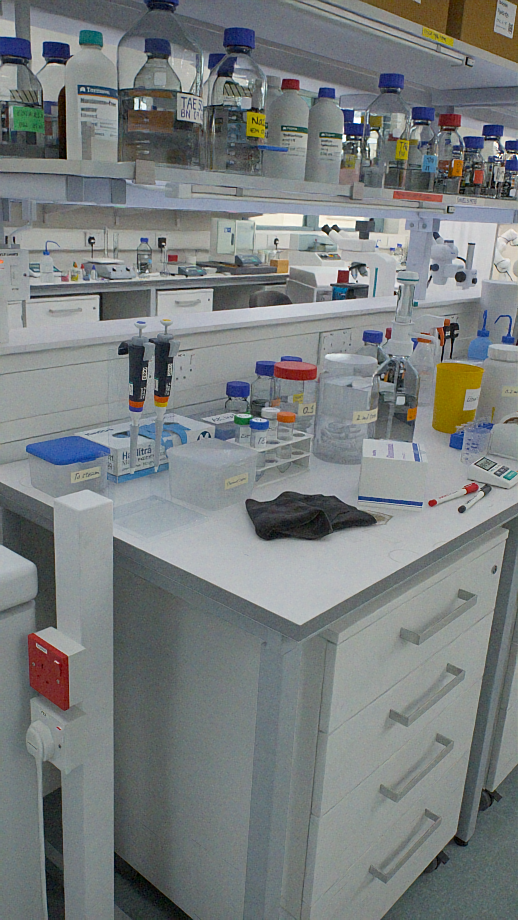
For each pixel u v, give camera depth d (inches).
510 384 74.04
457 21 67.40
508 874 68.98
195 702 53.31
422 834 62.03
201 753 54.03
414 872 62.84
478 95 86.52
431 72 78.53
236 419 55.83
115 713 60.22
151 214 223.25
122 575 55.94
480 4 68.67
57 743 45.28
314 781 47.26
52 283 172.18
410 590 49.04
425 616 51.93
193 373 69.59
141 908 63.60
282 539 47.50
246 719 50.15
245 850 52.97
